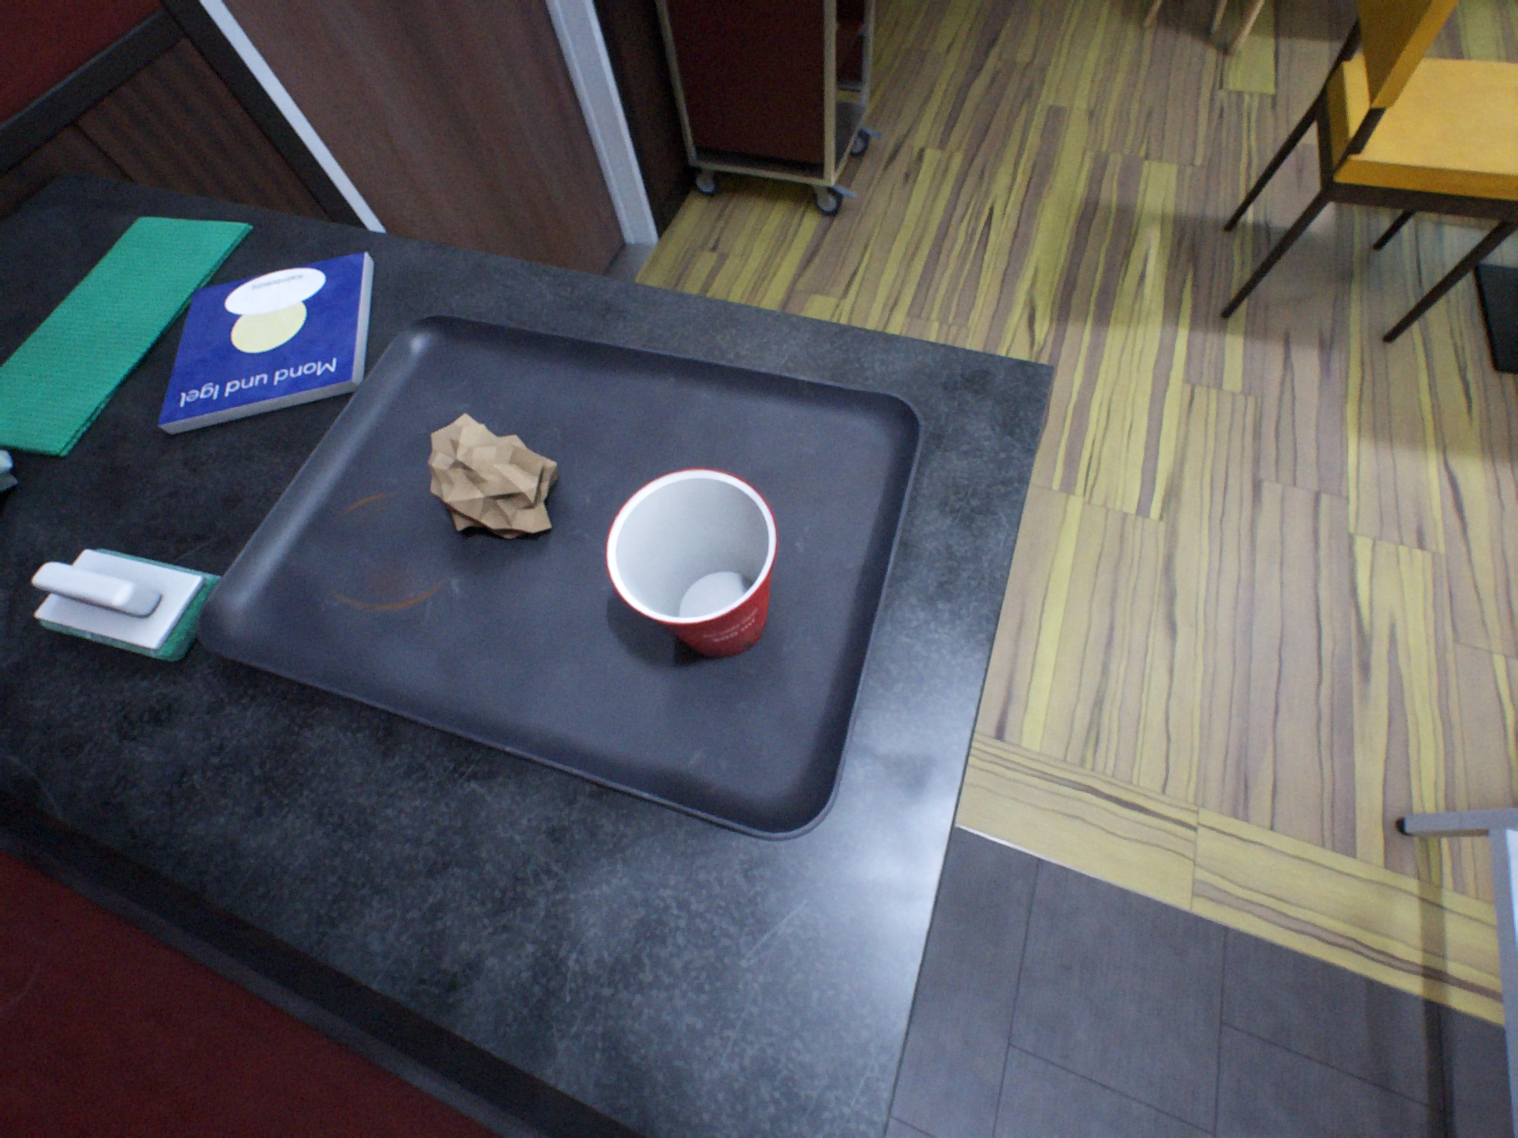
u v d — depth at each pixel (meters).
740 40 1.688
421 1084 0.282
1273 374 1.657
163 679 0.437
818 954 0.333
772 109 1.819
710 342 0.532
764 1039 0.319
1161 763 1.268
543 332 0.524
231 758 0.408
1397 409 1.578
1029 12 2.518
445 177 1.388
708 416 0.492
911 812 0.359
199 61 0.849
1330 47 2.249
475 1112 0.276
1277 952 1.117
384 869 0.370
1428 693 1.283
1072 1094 1.057
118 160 0.800
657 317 0.550
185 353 0.562
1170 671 1.346
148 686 0.436
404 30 1.213
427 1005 0.338
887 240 2.009
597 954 0.341
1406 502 1.468
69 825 0.397
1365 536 1.440
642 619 0.421
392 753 0.400
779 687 0.393
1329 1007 1.078
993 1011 1.115
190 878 0.377
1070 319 1.799
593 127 1.769
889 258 1.972
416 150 1.305
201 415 0.528
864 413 0.475
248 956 0.320
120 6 0.767
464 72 1.361
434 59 1.287
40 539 0.501
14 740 0.427
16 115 0.710
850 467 0.460
